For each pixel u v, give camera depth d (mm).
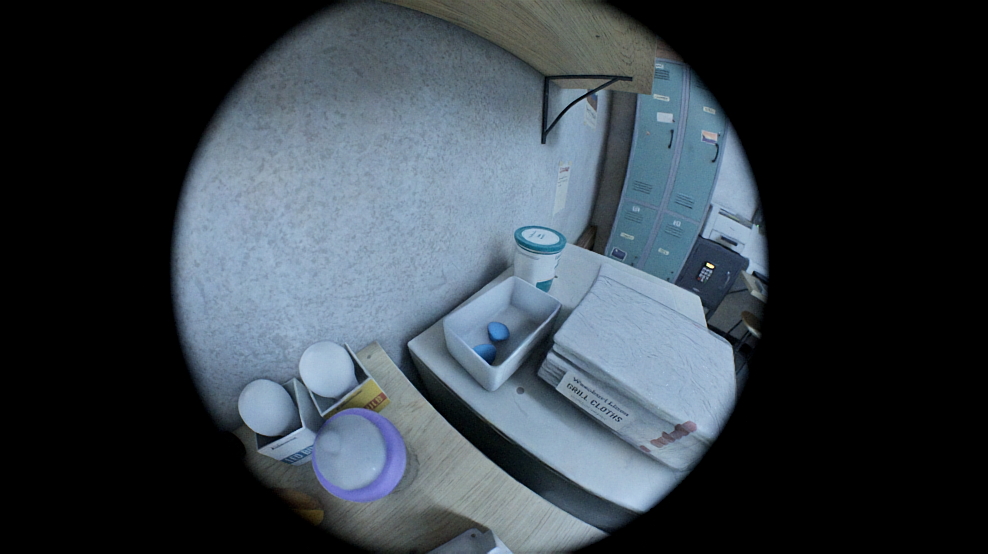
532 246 362
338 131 169
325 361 159
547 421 221
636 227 1034
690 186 706
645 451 152
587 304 268
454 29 189
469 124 296
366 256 258
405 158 244
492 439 270
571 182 804
